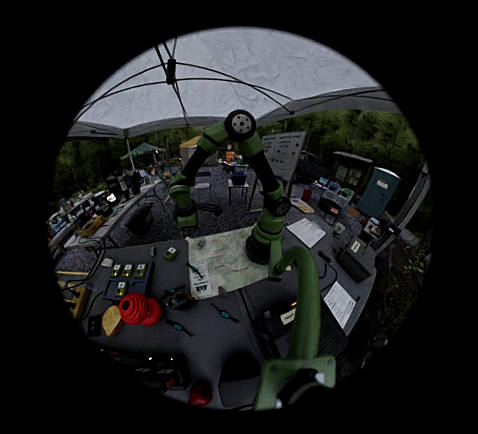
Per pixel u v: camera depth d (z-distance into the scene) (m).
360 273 0.281
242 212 2.146
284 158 1.055
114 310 0.133
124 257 0.340
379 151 4.083
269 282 0.359
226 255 0.458
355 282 0.295
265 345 0.149
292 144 0.902
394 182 1.251
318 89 0.413
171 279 0.326
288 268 0.408
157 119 1.166
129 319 0.100
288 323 0.151
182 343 0.153
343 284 0.305
